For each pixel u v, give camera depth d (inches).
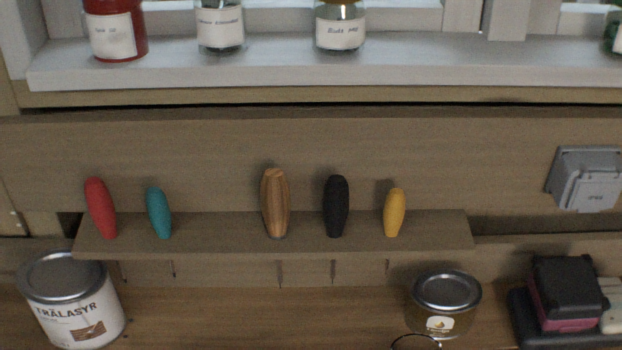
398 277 39.09
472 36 30.65
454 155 32.40
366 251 33.12
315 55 29.08
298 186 33.78
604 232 37.60
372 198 34.40
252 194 34.16
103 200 31.84
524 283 39.53
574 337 34.29
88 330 34.54
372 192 34.10
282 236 33.73
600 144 31.91
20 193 34.07
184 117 31.01
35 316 34.30
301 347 36.04
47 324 34.13
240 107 34.70
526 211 40.25
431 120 30.90
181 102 31.15
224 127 31.14
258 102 31.21
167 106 34.66
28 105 31.13
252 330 37.04
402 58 28.84
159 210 32.28
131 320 37.50
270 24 30.85
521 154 32.36
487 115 30.96
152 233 34.27
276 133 31.41
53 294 32.77
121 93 30.74
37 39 29.92
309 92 30.81
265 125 31.07
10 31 28.22
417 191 34.08
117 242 33.73
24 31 28.33
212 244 33.61
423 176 33.36
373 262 38.09
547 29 30.92
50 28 30.75
